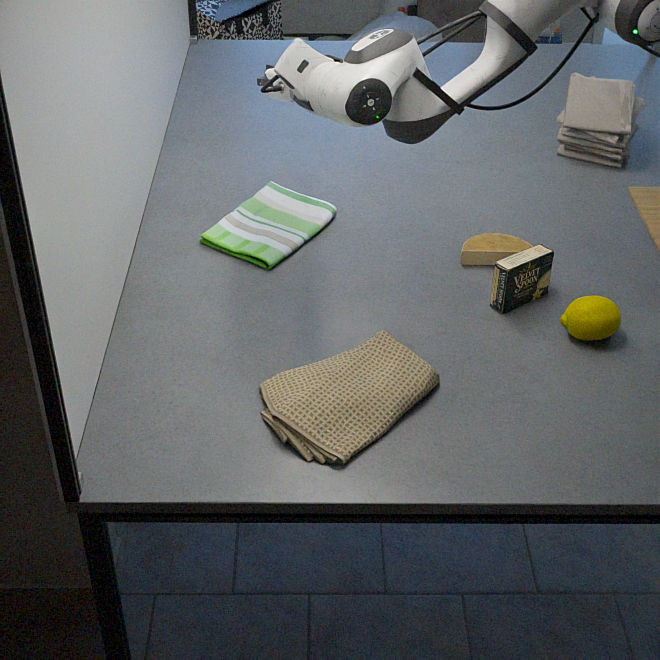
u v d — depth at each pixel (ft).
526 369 5.151
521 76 8.183
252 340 5.305
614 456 4.650
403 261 5.942
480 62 5.128
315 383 4.881
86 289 4.758
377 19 13.391
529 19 4.902
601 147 6.858
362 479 4.504
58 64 4.207
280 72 5.053
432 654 6.797
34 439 6.060
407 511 4.422
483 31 14.377
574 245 6.119
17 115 3.631
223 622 6.975
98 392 4.948
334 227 6.238
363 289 5.702
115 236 5.446
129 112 5.832
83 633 6.882
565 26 14.958
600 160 6.951
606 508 4.424
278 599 7.139
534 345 5.313
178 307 5.531
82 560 6.749
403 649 6.825
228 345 5.267
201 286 5.698
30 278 3.640
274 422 4.730
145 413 4.831
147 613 7.024
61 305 4.287
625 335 5.398
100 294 5.072
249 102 7.689
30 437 6.050
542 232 6.234
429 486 4.476
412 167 6.890
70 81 4.416
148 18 6.474
